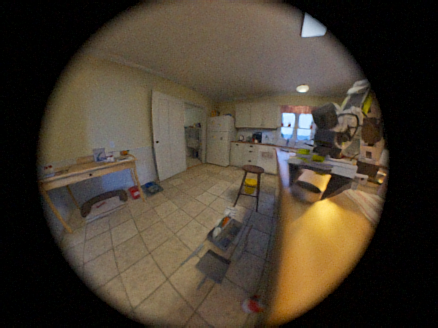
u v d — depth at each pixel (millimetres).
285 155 721
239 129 3306
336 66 677
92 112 867
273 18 445
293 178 206
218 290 407
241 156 2909
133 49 800
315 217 111
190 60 1284
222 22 597
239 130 3316
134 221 922
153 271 480
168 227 938
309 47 626
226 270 544
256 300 220
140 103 1453
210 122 3035
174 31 683
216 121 2891
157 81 1567
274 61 1113
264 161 2505
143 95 1448
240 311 273
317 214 115
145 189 1648
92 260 370
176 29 659
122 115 1258
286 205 151
